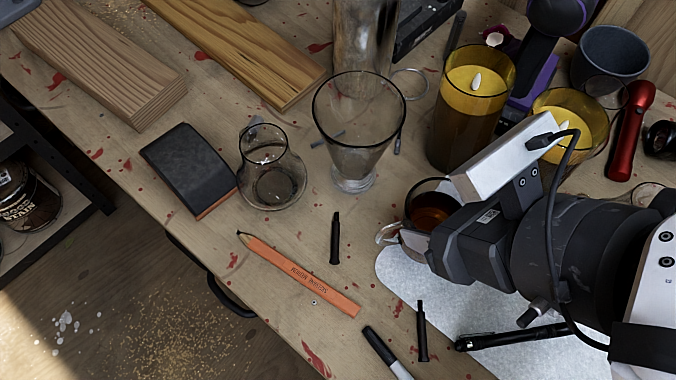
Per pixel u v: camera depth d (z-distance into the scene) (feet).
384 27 1.717
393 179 1.913
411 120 2.050
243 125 2.020
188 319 4.513
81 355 4.345
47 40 2.057
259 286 1.700
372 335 1.581
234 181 1.834
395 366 1.545
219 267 1.729
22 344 4.379
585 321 0.976
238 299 4.610
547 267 1.006
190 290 4.642
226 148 1.966
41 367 4.291
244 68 2.086
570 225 0.993
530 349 1.606
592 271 0.915
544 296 1.041
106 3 2.337
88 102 2.060
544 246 1.018
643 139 2.027
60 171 4.096
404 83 2.144
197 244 1.769
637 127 1.955
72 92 2.084
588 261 0.926
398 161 1.953
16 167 4.144
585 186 1.916
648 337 0.695
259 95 2.078
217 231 1.794
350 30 1.729
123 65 2.000
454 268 1.263
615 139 2.025
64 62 2.002
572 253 0.959
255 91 2.079
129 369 4.297
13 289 4.613
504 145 1.063
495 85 1.633
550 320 1.652
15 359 4.318
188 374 4.288
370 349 1.607
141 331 4.453
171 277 4.698
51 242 4.557
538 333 1.585
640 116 1.977
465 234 1.231
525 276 1.066
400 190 1.891
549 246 0.940
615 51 2.094
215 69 2.160
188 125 1.878
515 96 1.818
